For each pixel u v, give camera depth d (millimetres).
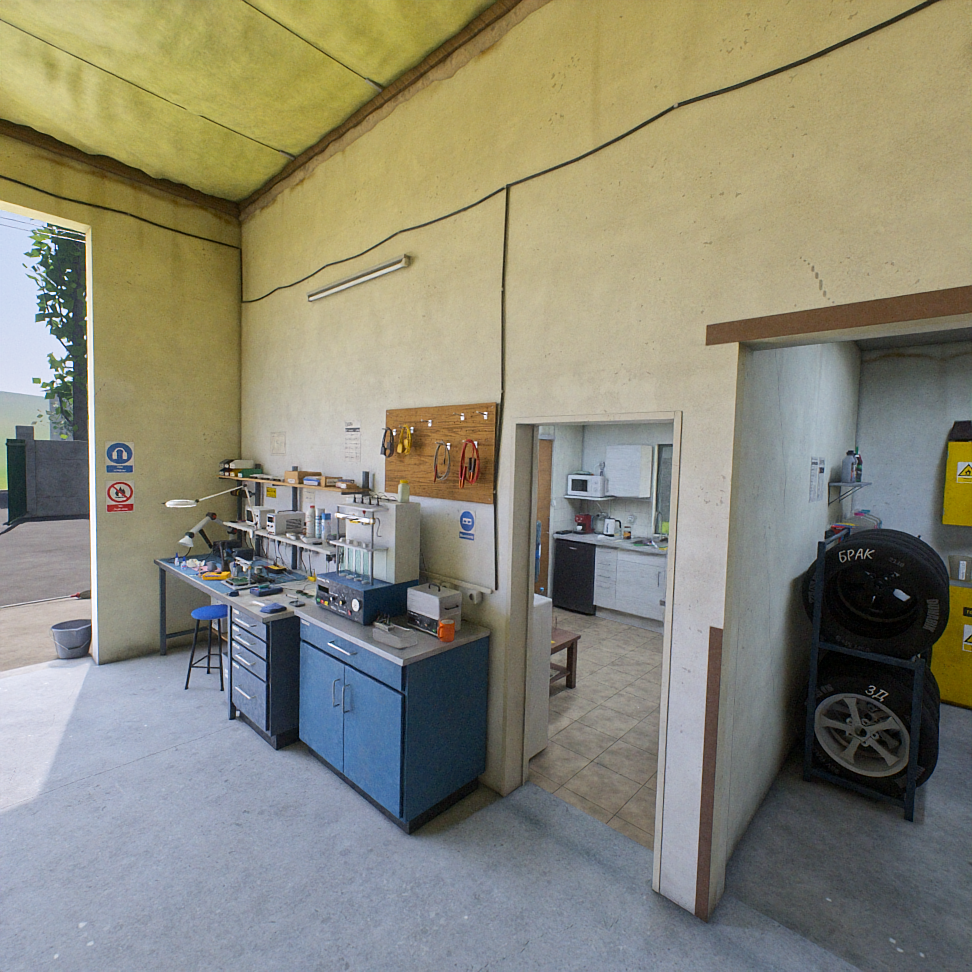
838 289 1686
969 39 1463
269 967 1803
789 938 1967
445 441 2972
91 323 4111
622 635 5314
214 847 2339
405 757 2383
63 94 3217
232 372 4897
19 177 3723
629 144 2175
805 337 1808
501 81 2647
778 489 2638
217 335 4779
